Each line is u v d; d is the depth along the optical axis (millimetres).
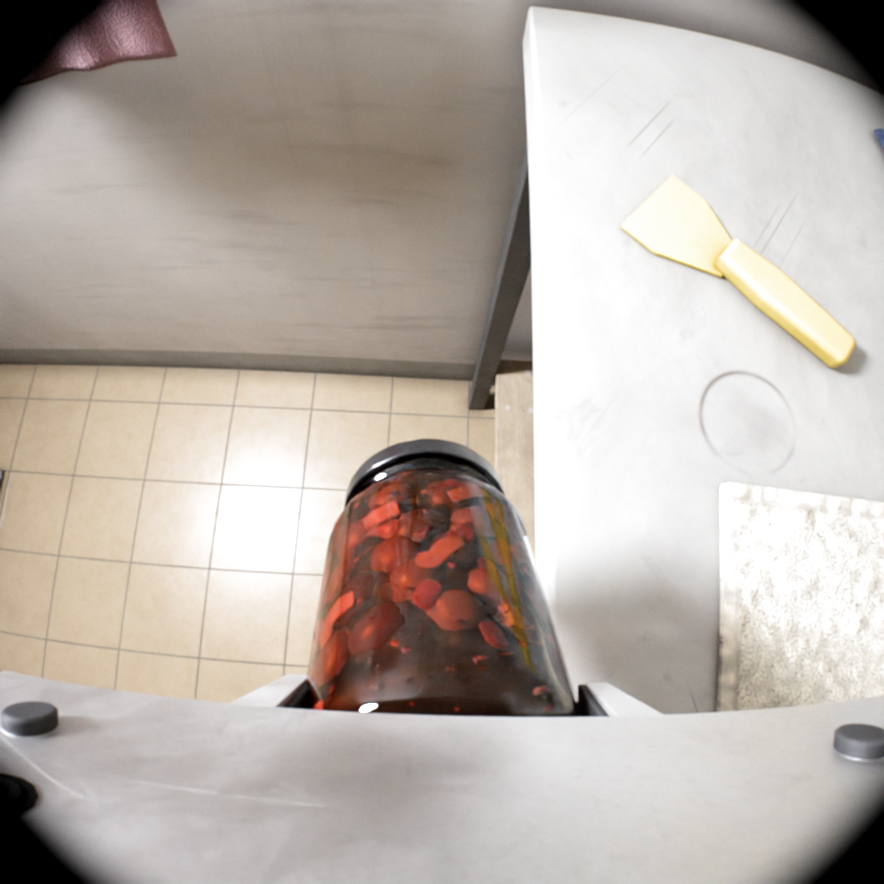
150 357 1186
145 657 1053
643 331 308
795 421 297
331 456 1197
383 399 1242
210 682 1048
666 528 275
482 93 509
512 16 424
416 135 567
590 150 347
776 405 299
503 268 688
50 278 846
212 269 835
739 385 301
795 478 287
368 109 532
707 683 253
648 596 265
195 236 748
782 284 306
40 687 54
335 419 1223
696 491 282
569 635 258
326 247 776
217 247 776
